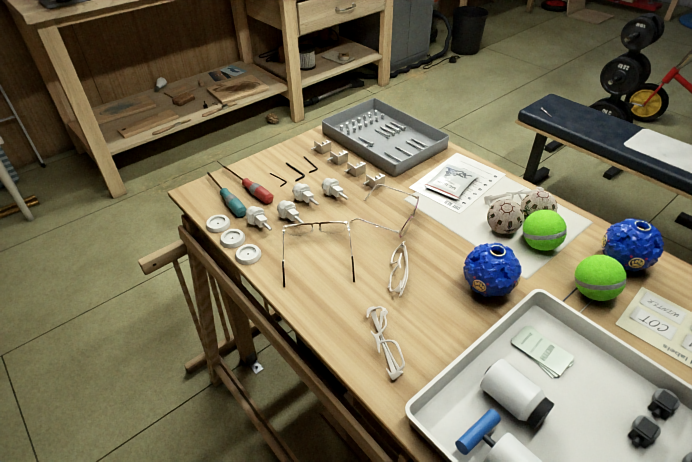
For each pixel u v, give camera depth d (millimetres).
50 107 2496
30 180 2458
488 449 672
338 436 1430
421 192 1124
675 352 787
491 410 683
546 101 2073
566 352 781
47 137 2562
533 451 669
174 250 1206
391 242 999
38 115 2478
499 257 823
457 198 1091
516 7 4390
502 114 2889
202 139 2733
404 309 866
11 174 2408
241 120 2891
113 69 2604
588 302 870
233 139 2726
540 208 982
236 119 2901
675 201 2236
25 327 1755
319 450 1400
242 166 1221
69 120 2507
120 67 2623
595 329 785
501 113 2898
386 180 1165
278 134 2763
